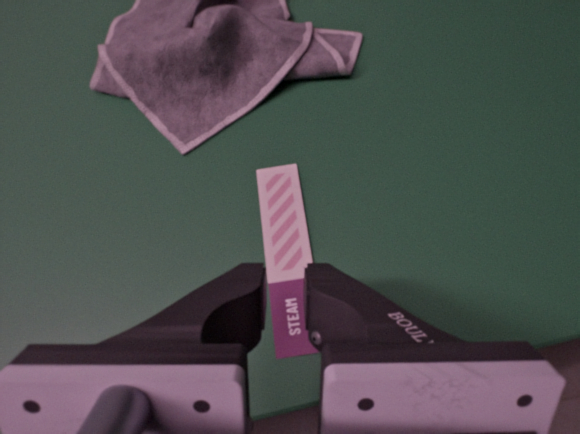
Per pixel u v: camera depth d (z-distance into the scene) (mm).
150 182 205
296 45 223
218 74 220
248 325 115
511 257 171
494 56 233
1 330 172
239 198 196
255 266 133
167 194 201
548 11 250
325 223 186
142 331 90
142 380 61
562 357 806
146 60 210
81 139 224
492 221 181
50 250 190
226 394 62
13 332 171
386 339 89
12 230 197
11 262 188
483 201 186
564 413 757
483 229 179
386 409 65
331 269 131
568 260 169
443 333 92
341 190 194
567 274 166
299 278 172
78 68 255
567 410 759
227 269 178
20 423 63
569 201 183
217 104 226
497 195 187
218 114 222
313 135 213
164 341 86
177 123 221
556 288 163
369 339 89
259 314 120
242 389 62
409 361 67
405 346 71
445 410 65
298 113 221
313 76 227
